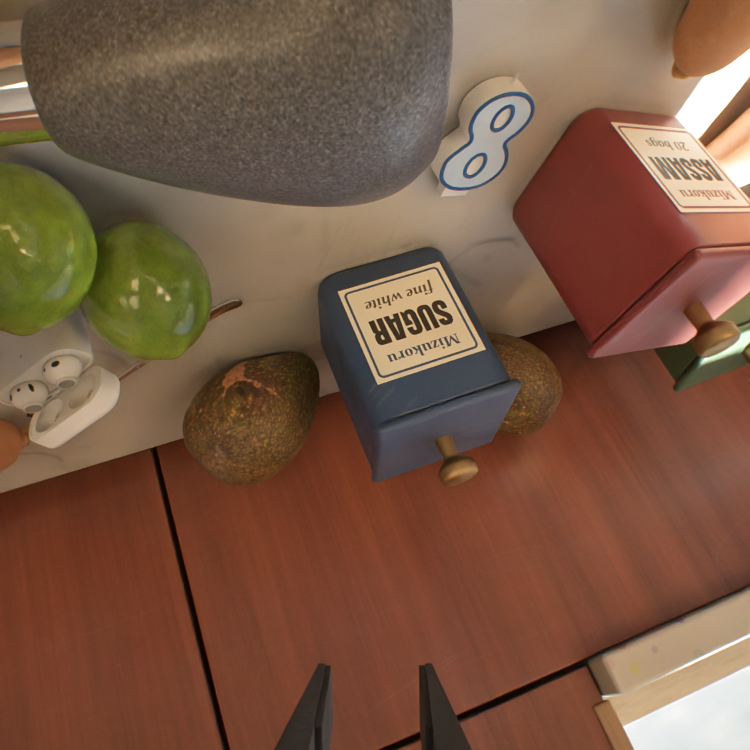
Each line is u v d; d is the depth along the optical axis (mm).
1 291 212
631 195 302
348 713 424
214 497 489
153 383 401
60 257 219
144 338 260
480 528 491
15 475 437
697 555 492
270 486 496
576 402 551
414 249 379
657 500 512
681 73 305
